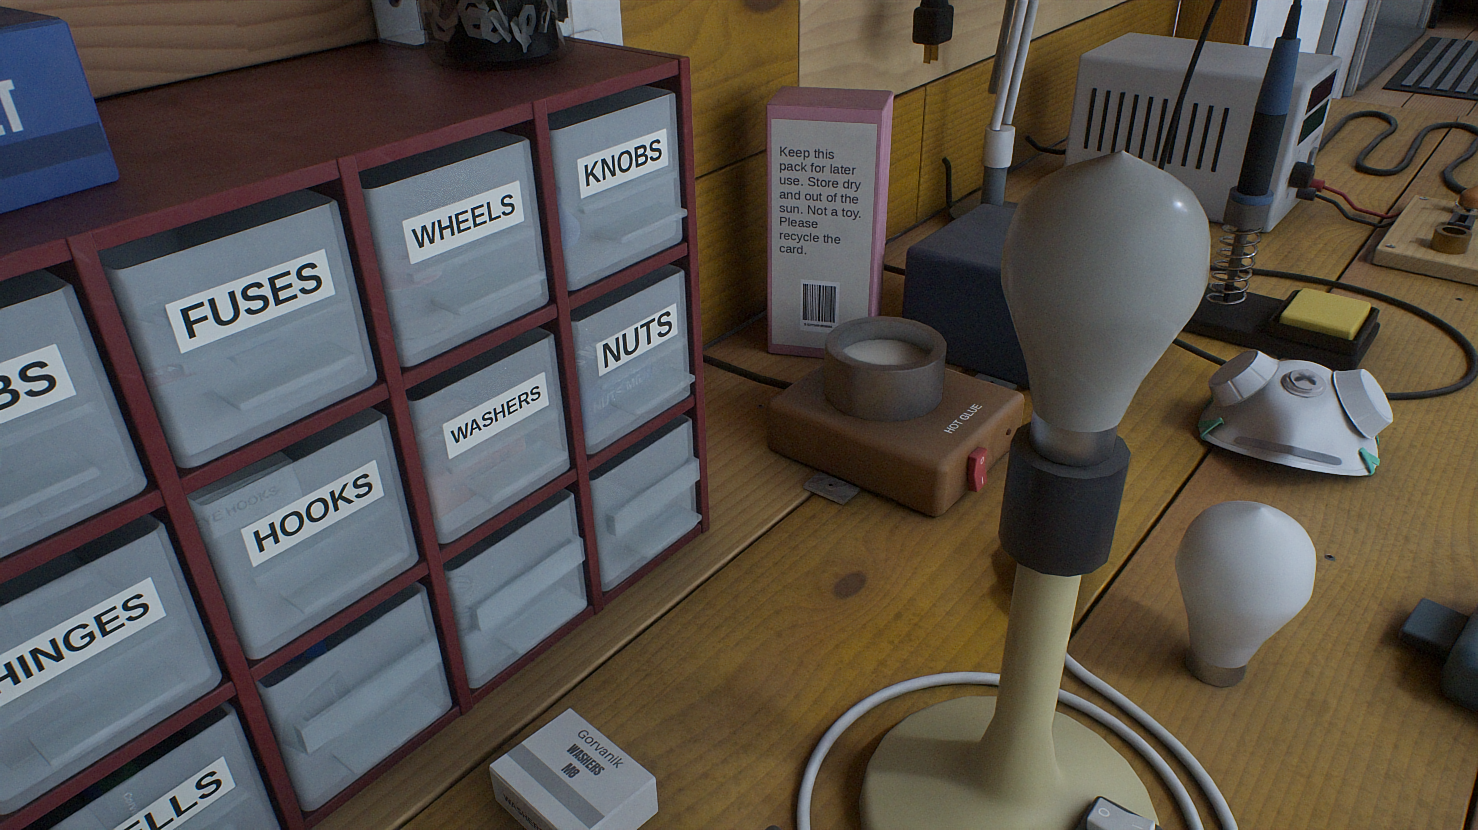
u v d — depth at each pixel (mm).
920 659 525
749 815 449
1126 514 624
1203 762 467
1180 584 487
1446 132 1255
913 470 613
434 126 388
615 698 507
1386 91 2673
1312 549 464
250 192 337
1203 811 445
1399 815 442
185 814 391
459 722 496
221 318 341
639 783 437
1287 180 973
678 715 497
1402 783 455
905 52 911
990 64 1043
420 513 436
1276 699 498
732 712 498
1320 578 571
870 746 479
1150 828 394
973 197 1091
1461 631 518
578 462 505
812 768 463
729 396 751
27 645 326
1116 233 280
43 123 318
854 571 584
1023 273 298
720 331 826
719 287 806
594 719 496
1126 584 570
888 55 891
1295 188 1015
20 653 325
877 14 859
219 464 359
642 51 488
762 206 817
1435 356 781
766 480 661
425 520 440
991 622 547
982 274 731
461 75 455
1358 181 1110
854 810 450
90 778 358
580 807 427
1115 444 343
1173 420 712
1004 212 816
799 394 672
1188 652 514
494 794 455
